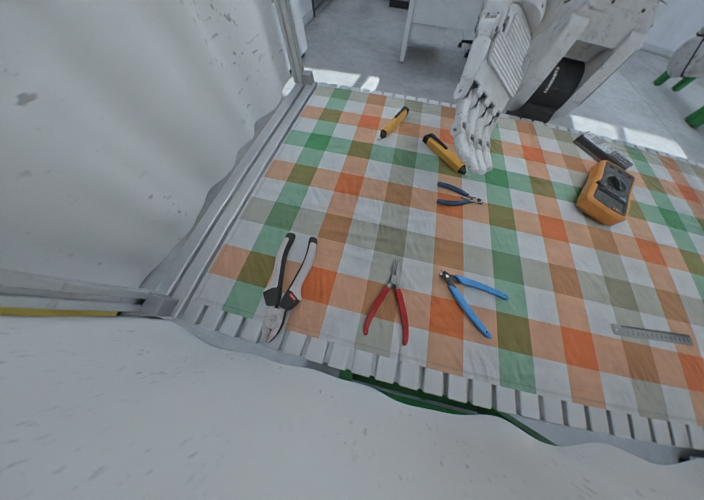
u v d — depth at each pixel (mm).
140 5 205
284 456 100
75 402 98
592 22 359
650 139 1682
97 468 69
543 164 418
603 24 355
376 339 263
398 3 2918
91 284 200
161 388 132
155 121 251
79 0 157
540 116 540
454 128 184
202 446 95
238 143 410
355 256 314
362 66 2062
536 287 297
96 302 202
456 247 325
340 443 123
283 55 496
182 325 927
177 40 250
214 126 340
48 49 155
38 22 144
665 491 137
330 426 139
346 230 335
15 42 135
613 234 343
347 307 280
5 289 142
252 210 349
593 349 259
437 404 812
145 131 247
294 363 871
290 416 136
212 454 91
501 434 188
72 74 174
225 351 247
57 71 163
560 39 392
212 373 173
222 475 80
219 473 81
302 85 535
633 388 237
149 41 220
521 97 518
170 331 238
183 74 272
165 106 253
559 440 754
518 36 169
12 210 156
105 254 235
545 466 143
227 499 71
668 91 2172
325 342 260
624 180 356
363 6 2966
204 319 269
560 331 269
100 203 212
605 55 401
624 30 351
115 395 113
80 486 61
